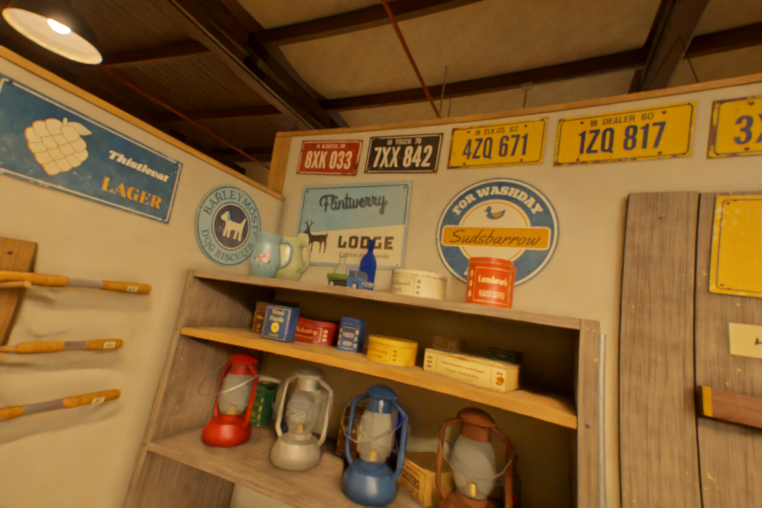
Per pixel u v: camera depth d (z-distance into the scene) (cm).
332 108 521.6
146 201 114.5
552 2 334.9
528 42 377.7
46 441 100.6
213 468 106.1
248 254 150.3
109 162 105.9
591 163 118.8
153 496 120.6
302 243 145.2
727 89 110.4
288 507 138.5
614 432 105.0
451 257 130.4
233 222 142.7
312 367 116.9
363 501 95.2
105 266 106.9
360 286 115.9
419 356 128.9
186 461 110.2
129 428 116.9
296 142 170.5
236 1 392.1
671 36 293.2
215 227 135.7
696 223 105.0
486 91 437.4
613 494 103.2
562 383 111.1
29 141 92.6
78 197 100.9
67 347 97.4
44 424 99.7
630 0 325.1
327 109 524.9
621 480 101.3
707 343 99.7
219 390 122.2
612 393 106.4
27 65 92.2
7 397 93.5
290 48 434.0
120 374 112.9
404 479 107.3
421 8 341.7
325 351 106.4
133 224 112.2
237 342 112.0
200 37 362.8
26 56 523.0
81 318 103.4
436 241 133.8
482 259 93.3
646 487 99.3
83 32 327.5
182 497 129.4
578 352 77.9
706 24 349.9
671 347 101.9
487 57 400.2
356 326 112.7
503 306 91.6
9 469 95.7
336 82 474.7
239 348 143.9
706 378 98.6
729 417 93.6
